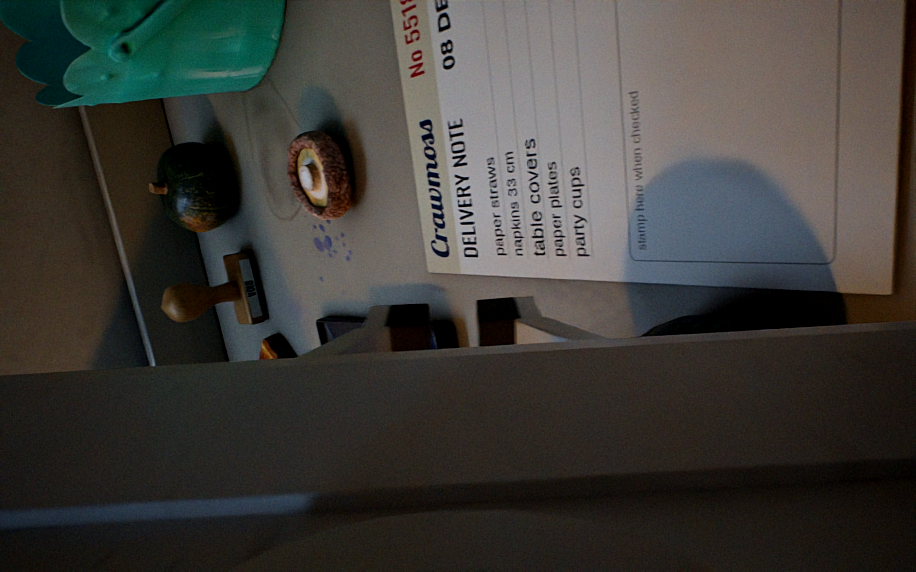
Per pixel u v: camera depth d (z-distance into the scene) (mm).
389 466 67
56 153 514
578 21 217
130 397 86
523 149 250
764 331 96
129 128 535
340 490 64
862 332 92
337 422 77
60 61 398
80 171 526
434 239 308
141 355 562
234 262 480
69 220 521
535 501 64
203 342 582
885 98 157
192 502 64
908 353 85
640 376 83
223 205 469
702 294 211
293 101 383
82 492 66
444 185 292
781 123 176
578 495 64
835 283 176
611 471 64
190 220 465
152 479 68
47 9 403
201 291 464
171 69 345
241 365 95
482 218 279
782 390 77
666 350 90
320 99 359
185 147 457
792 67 171
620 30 206
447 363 90
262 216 459
